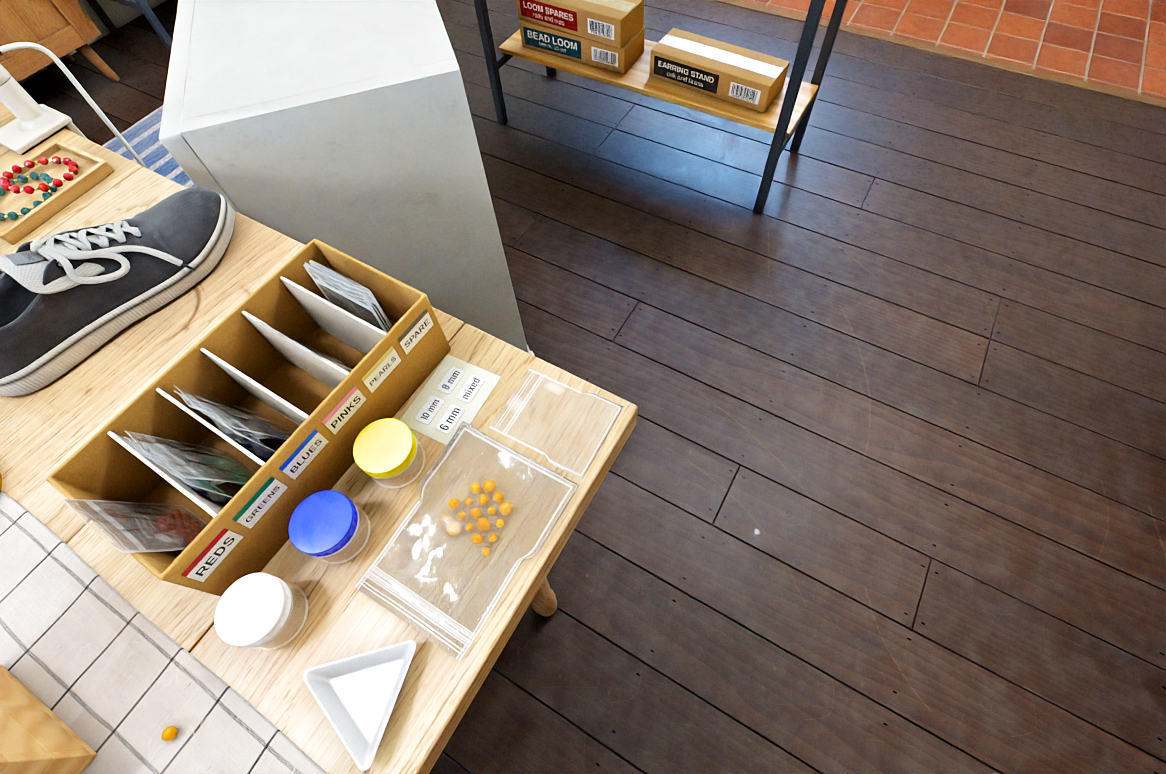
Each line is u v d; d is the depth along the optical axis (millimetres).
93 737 328
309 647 351
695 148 1728
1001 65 1878
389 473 378
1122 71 1836
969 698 951
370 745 320
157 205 506
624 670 998
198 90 660
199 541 318
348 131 676
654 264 1491
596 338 1376
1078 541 1075
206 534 320
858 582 1057
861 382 1278
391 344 393
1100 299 1367
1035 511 1109
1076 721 925
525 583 365
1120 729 916
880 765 908
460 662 343
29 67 1808
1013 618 1012
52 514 404
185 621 362
